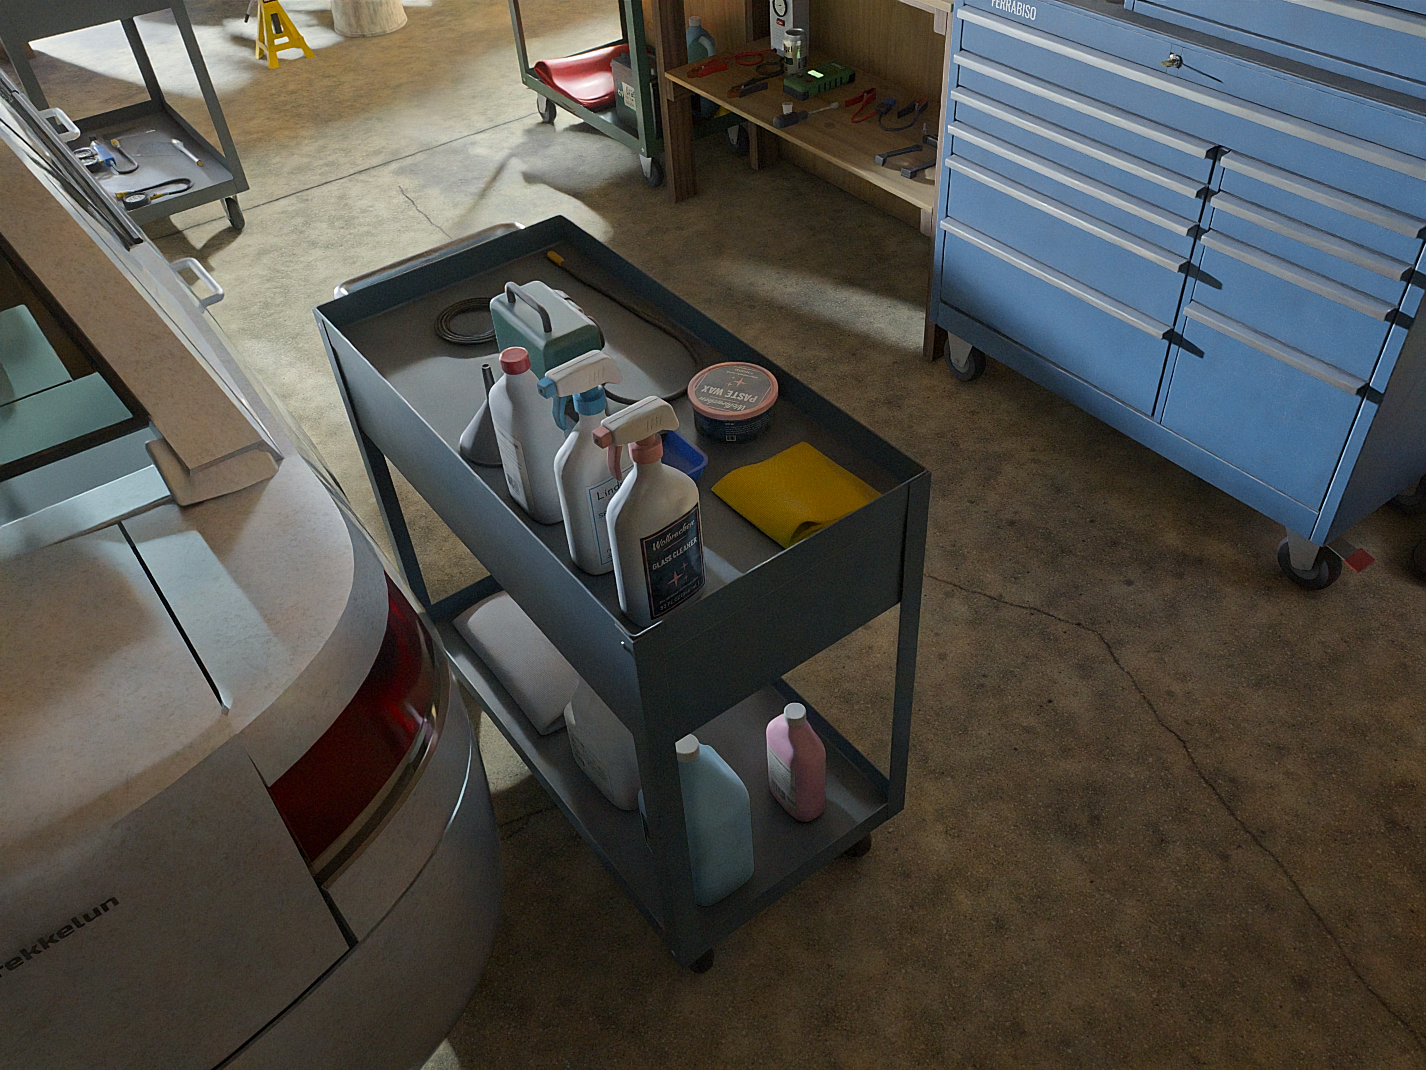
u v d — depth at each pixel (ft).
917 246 11.653
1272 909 6.404
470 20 16.775
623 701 4.720
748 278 11.390
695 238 12.004
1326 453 7.277
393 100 14.888
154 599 4.004
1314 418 7.236
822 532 4.608
